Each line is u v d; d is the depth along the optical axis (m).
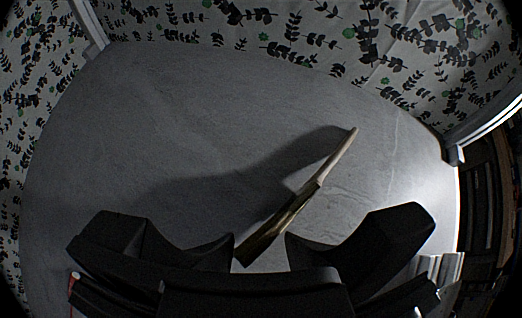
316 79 0.268
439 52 0.132
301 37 0.228
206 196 0.186
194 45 0.289
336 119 0.238
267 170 0.203
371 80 0.247
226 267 0.096
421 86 0.201
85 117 0.214
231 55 0.278
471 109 0.155
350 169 0.209
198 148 0.207
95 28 0.240
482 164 0.323
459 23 0.071
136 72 0.257
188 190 0.187
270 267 0.160
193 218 0.175
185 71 0.258
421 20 0.114
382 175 0.209
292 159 0.210
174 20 0.243
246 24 0.232
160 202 0.178
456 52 0.109
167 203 0.178
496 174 0.222
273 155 0.210
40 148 0.177
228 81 0.253
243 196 0.189
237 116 0.229
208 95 0.240
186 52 0.279
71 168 0.177
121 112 0.222
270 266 0.160
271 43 0.255
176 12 0.225
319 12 0.180
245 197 0.189
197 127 0.219
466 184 0.413
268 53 0.277
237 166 0.202
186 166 0.198
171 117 0.222
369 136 0.232
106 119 0.215
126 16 0.231
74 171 0.176
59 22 0.130
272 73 0.265
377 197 0.196
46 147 0.181
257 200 0.188
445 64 0.139
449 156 0.225
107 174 0.183
